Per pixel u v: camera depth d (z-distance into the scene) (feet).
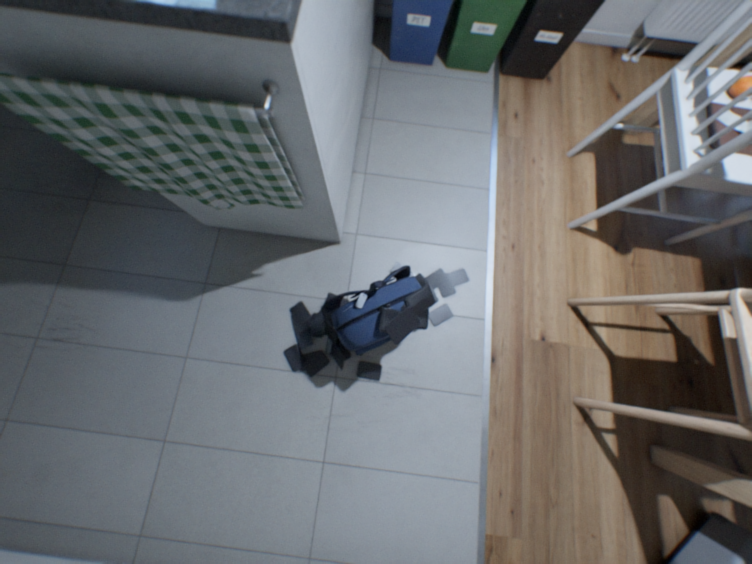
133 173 2.232
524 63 4.475
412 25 4.131
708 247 4.144
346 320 2.472
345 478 3.376
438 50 4.806
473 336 3.778
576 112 4.603
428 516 3.312
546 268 4.011
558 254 4.061
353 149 4.081
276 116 1.736
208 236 3.987
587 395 3.651
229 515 3.264
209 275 3.867
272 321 3.754
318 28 1.660
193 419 3.473
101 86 1.448
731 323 3.064
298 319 3.692
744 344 2.153
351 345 2.547
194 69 1.478
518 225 4.144
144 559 3.152
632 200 3.254
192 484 3.322
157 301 3.773
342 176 3.348
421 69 4.711
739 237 4.192
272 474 3.365
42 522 3.207
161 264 3.883
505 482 3.410
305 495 3.327
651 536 3.326
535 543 3.281
